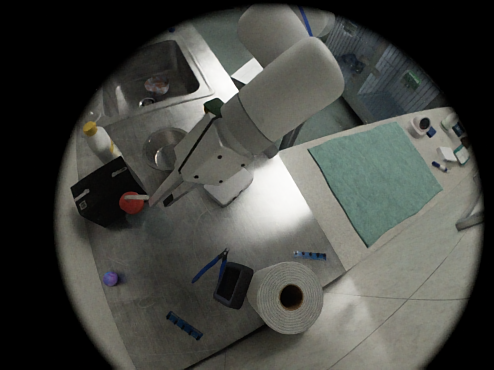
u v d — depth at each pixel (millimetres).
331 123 2026
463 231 337
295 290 327
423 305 219
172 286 457
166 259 474
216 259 490
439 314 182
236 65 2052
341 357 216
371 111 1828
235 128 208
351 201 672
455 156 927
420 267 325
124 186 403
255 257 520
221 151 223
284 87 177
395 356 168
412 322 202
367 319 269
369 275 447
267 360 302
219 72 718
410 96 1915
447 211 553
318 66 162
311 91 177
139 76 835
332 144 738
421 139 899
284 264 308
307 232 573
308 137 1891
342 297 408
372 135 808
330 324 318
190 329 432
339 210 655
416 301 237
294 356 275
